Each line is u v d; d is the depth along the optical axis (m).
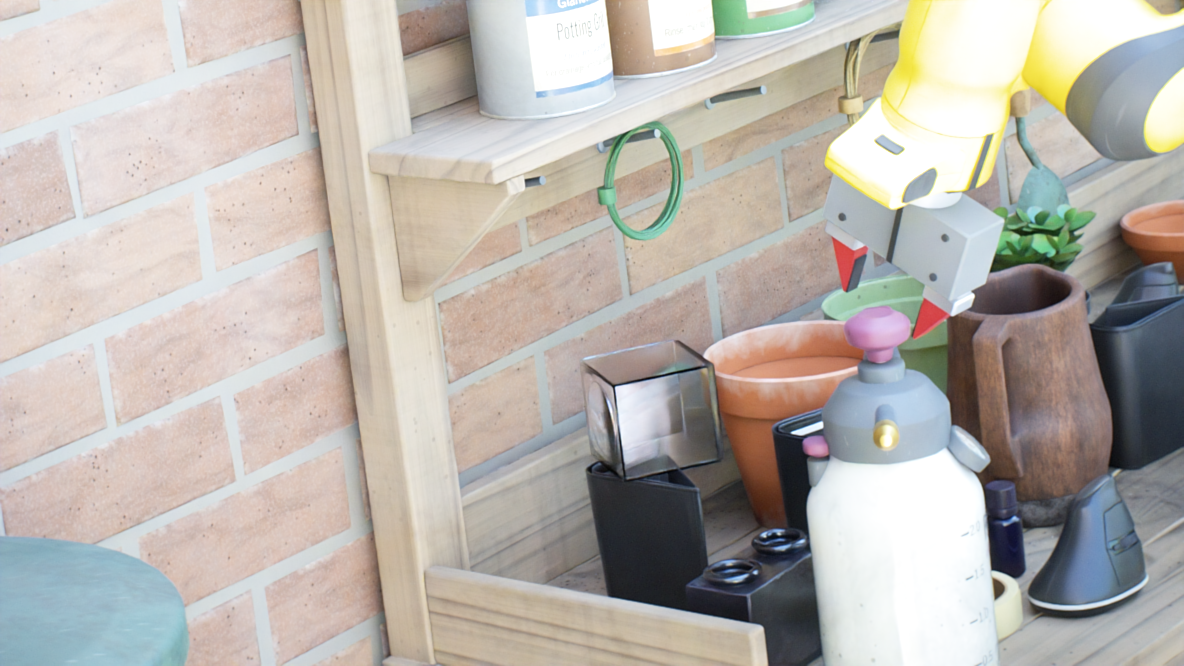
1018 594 2.471
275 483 2.493
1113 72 2.316
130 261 2.373
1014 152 3.213
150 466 2.396
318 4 2.447
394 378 2.492
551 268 2.714
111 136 2.351
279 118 2.475
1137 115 2.316
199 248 2.425
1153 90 2.310
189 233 2.415
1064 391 2.637
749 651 2.331
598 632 2.419
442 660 2.531
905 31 2.362
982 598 2.317
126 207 2.370
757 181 2.914
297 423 2.507
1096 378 2.664
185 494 2.423
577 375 2.747
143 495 2.393
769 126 2.925
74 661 1.820
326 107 2.467
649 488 2.514
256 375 2.474
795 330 2.797
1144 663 2.406
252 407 2.471
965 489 2.304
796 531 2.470
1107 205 3.276
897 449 2.286
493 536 2.621
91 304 2.347
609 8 2.569
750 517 2.763
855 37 2.695
